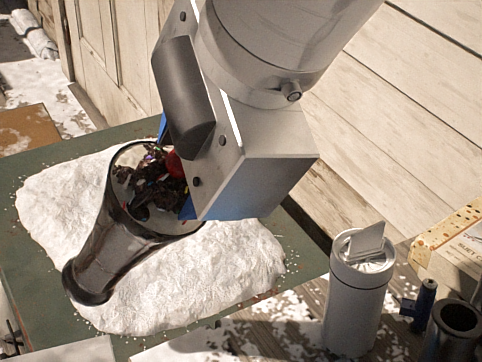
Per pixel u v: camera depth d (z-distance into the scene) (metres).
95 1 2.045
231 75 0.358
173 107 0.387
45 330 0.889
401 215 0.976
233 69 0.350
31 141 2.211
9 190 1.114
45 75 2.566
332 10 0.312
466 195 0.842
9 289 0.945
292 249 1.020
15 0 3.007
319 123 1.106
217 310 0.920
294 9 0.312
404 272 0.718
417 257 0.676
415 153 0.907
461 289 0.643
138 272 0.934
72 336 0.883
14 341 0.904
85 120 2.332
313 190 1.183
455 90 0.810
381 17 0.896
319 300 0.685
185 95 0.384
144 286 0.923
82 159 1.147
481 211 0.701
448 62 0.810
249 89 0.361
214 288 0.930
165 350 0.631
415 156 0.908
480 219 0.690
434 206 0.913
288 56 0.336
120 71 2.019
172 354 0.628
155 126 1.271
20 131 2.254
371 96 0.961
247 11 0.325
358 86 0.981
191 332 0.648
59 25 2.411
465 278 0.633
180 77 0.390
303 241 1.034
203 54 0.367
